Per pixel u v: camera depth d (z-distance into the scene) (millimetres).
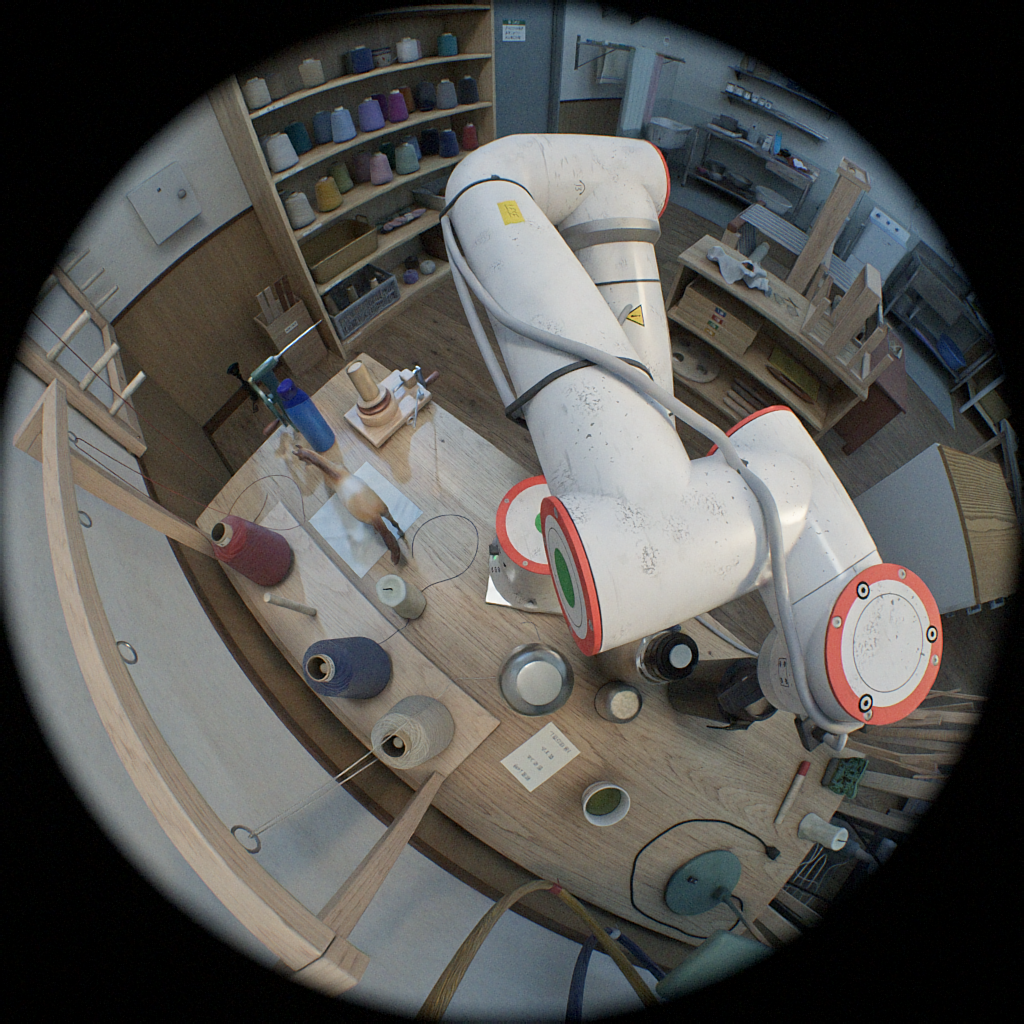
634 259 336
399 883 290
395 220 1532
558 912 390
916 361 2089
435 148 1368
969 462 783
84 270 619
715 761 528
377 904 234
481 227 241
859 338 1587
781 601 153
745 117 1936
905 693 100
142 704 120
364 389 658
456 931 250
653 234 325
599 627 155
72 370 449
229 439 1695
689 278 1399
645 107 1880
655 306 363
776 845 440
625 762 539
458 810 512
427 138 1303
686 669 359
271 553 568
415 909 257
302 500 703
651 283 352
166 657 320
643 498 164
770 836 451
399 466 726
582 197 303
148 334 1052
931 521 866
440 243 1854
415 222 1617
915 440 1740
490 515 691
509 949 252
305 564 636
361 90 916
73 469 254
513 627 624
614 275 347
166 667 307
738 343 1336
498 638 618
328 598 616
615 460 171
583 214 316
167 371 1253
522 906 360
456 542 674
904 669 105
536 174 276
